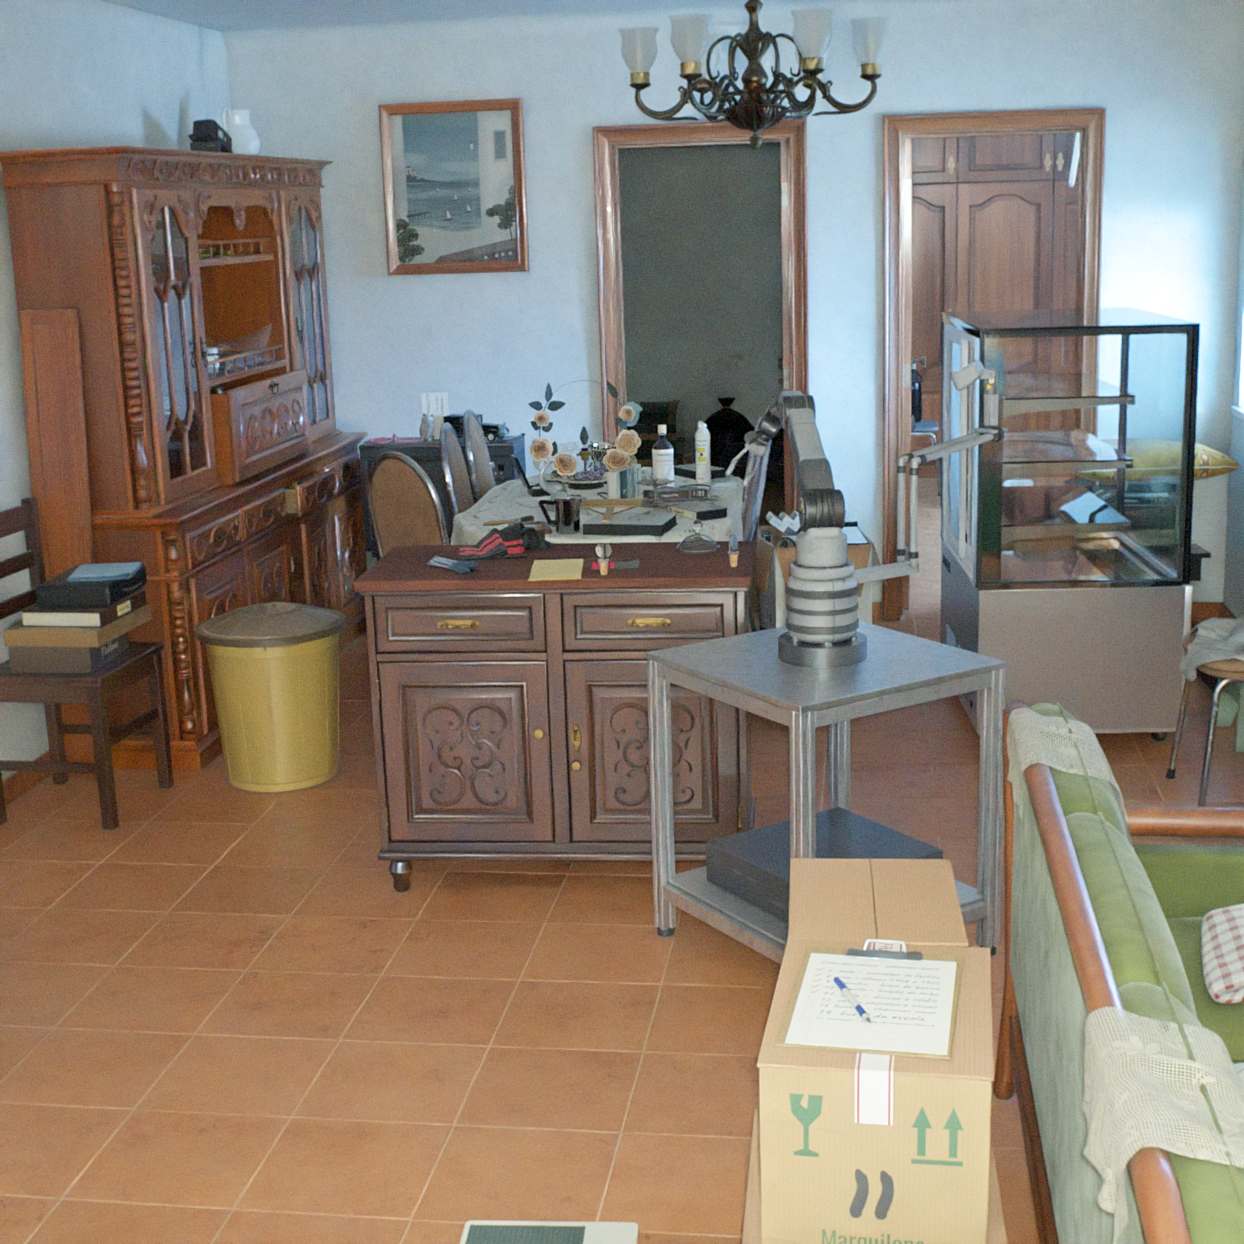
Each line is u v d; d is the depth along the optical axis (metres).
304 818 5.184
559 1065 3.629
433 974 4.086
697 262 11.629
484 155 7.153
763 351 11.708
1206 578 7.173
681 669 3.988
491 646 4.394
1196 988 2.900
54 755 5.545
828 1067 2.218
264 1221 3.089
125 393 5.448
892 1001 2.384
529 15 6.965
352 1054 3.705
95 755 5.083
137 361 5.431
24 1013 3.943
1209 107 6.740
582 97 7.066
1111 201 6.875
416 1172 3.236
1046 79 6.801
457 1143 3.334
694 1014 3.840
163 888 4.669
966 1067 2.205
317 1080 3.597
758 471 6.252
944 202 10.741
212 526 5.758
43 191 5.310
